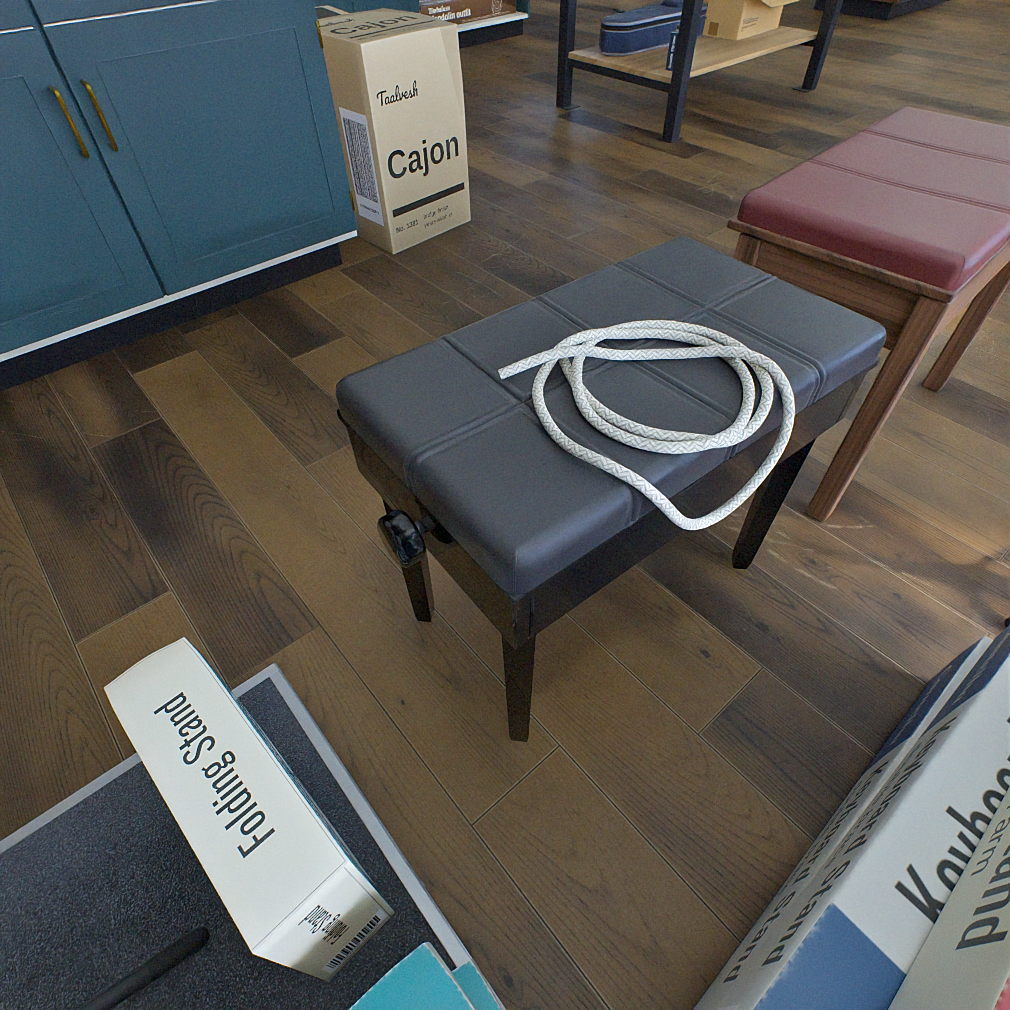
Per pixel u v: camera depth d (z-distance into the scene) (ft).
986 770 1.847
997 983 1.166
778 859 2.508
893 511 3.745
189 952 2.060
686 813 2.631
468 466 1.854
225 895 1.552
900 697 2.957
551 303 2.478
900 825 1.750
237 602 3.393
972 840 1.723
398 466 1.976
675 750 2.809
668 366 2.188
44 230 4.155
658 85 7.822
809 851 2.453
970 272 2.574
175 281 4.876
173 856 2.321
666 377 2.145
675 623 3.252
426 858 2.535
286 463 4.129
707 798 2.669
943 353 4.330
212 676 1.955
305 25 4.469
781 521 3.708
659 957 2.300
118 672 3.123
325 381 4.732
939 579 3.407
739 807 2.643
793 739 2.833
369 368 2.201
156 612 3.359
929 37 11.565
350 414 2.141
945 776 1.837
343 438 4.287
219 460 4.160
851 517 3.719
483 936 2.353
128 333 5.080
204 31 4.112
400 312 5.382
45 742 2.889
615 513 1.779
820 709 2.925
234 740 1.819
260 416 4.464
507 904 2.422
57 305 4.445
